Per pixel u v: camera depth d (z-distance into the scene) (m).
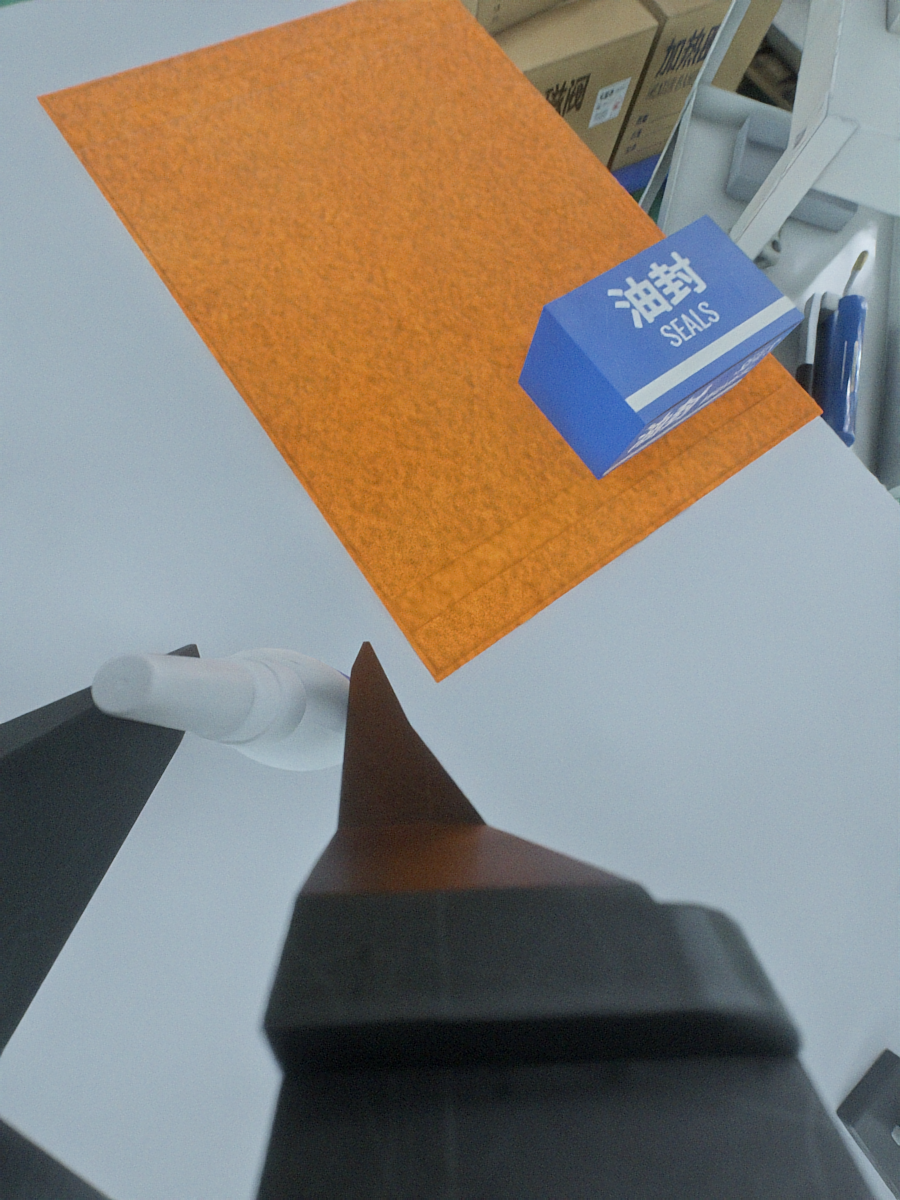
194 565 0.340
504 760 0.330
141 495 0.348
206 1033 0.277
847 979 0.320
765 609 0.379
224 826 0.303
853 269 0.778
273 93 0.449
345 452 0.370
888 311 0.824
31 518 0.336
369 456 0.371
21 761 0.061
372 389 0.385
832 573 0.394
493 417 0.391
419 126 0.459
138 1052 0.272
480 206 0.443
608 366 0.317
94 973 0.278
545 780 0.330
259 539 0.350
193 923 0.289
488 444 0.385
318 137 0.442
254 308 0.392
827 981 0.319
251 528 0.351
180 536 0.344
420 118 0.461
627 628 0.363
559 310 0.324
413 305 0.409
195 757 0.311
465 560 0.359
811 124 0.362
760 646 0.371
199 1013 0.279
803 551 0.396
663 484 0.393
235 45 0.458
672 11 1.028
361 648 0.095
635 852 0.325
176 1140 0.264
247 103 0.443
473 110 0.471
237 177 0.421
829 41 0.385
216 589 0.338
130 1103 0.266
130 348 0.375
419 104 0.465
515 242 0.437
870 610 0.389
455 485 0.373
